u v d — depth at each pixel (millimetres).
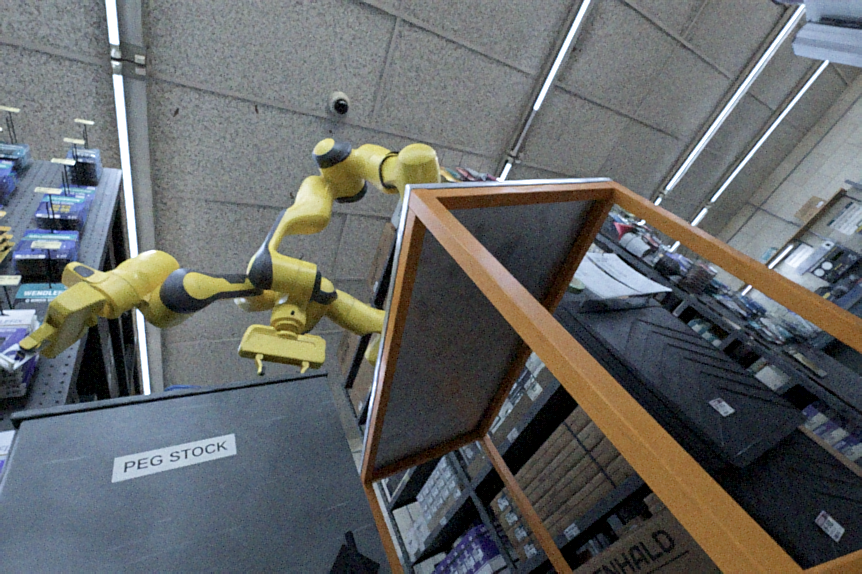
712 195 4798
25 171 1350
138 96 1728
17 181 1249
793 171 5069
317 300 1111
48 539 428
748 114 4089
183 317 835
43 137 1715
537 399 1367
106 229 1246
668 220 632
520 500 1128
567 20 2449
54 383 806
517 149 2856
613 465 1157
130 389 1737
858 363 4595
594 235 784
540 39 2475
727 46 3277
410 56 2189
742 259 550
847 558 500
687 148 3974
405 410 967
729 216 5574
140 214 2043
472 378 1019
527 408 1415
